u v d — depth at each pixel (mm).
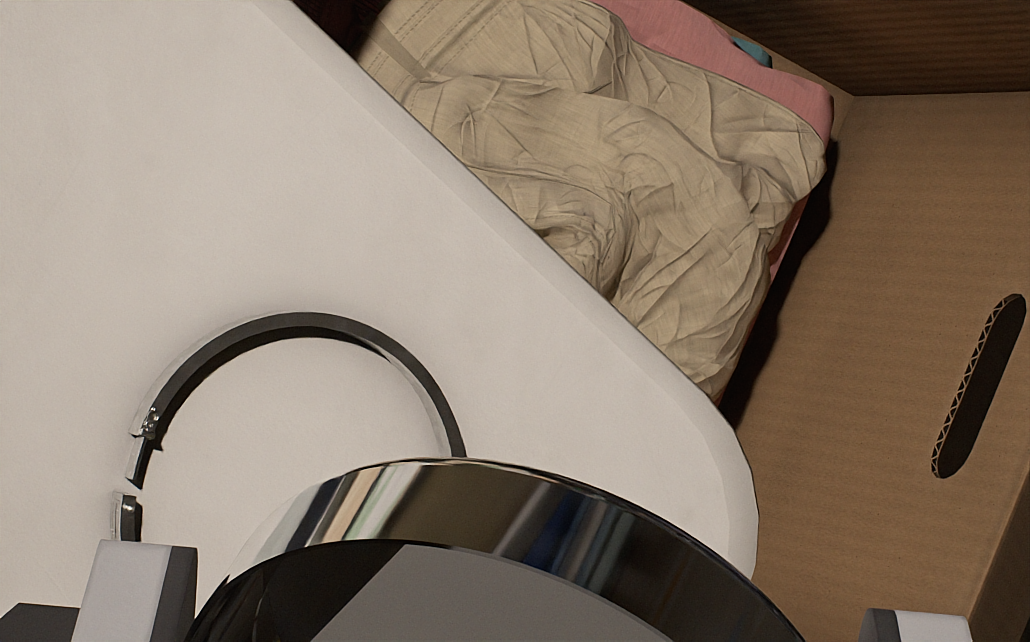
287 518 202
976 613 1209
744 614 194
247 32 533
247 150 534
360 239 544
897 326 1335
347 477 202
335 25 1261
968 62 1320
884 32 1329
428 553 203
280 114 537
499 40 1259
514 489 195
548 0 1267
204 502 534
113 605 205
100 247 524
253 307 536
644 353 571
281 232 538
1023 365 1240
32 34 517
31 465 521
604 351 566
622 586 190
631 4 1305
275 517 205
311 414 542
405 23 1250
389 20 1248
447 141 1219
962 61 1322
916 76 1375
